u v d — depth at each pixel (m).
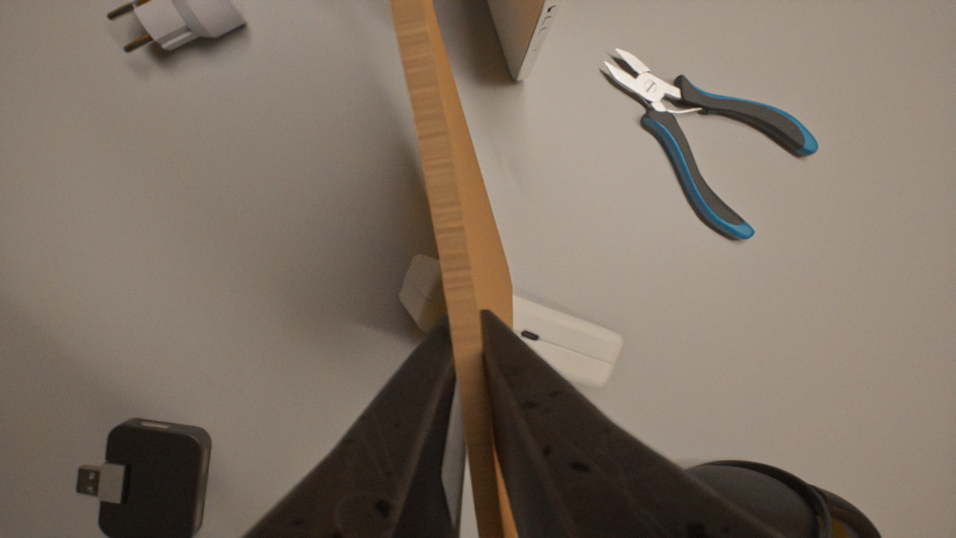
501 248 0.275
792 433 0.367
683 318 0.362
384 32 0.350
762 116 0.347
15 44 0.343
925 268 0.367
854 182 0.363
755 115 0.347
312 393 0.356
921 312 0.368
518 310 0.273
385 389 0.078
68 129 0.346
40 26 0.343
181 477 0.342
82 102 0.346
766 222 0.362
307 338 0.355
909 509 0.372
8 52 0.343
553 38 0.354
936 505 0.372
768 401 0.366
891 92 0.362
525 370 0.079
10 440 0.351
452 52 0.352
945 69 0.363
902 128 0.363
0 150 0.345
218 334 0.353
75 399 0.351
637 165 0.358
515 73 0.336
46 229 0.347
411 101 0.077
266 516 0.057
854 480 0.370
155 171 0.349
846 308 0.366
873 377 0.368
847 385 0.368
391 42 0.351
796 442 0.368
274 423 0.356
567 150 0.357
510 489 0.084
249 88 0.349
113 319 0.351
